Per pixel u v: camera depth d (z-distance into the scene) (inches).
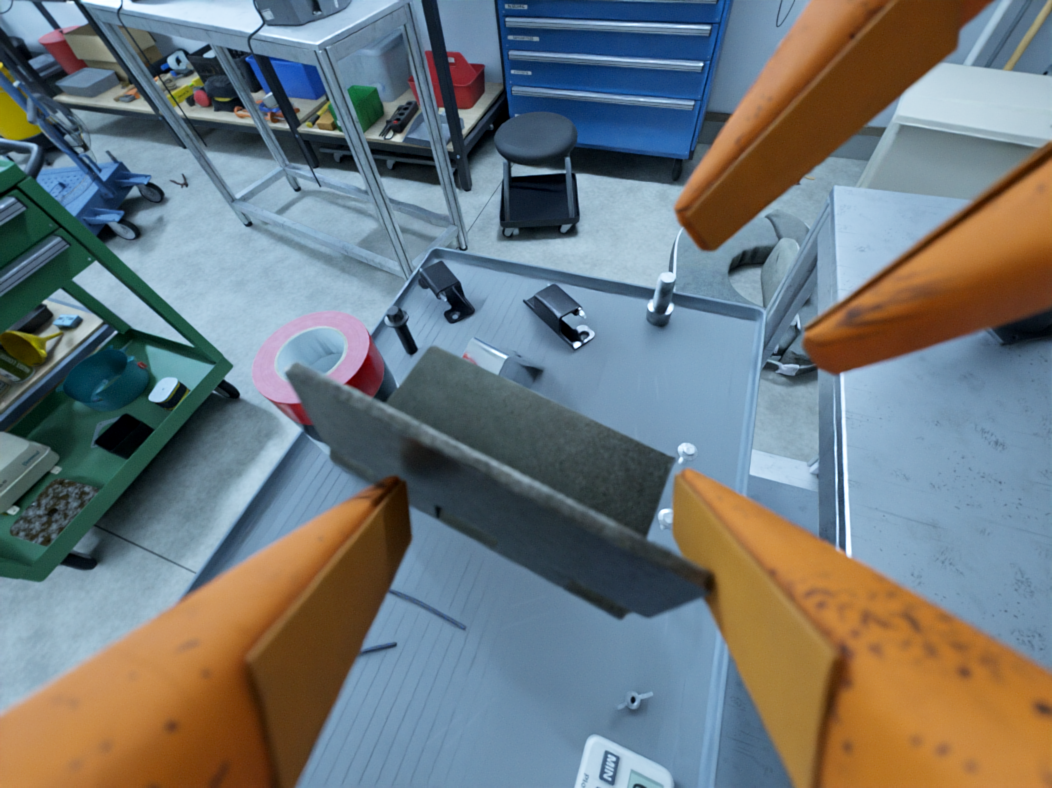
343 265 78.23
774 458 46.20
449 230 72.62
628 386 19.17
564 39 69.38
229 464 57.55
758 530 2.95
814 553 2.63
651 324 21.03
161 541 52.44
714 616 3.26
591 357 20.21
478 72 90.78
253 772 2.03
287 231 85.20
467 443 5.78
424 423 5.88
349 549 3.02
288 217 87.79
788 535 2.85
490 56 92.36
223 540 16.19
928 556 13.45
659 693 13.10
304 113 93.54
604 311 21.72
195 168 101.60
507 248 77.40
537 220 74.44
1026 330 17.38
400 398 6.04
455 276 21.90
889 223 21.83
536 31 69.82
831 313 2.95
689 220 3.95
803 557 2.59
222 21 48.61
